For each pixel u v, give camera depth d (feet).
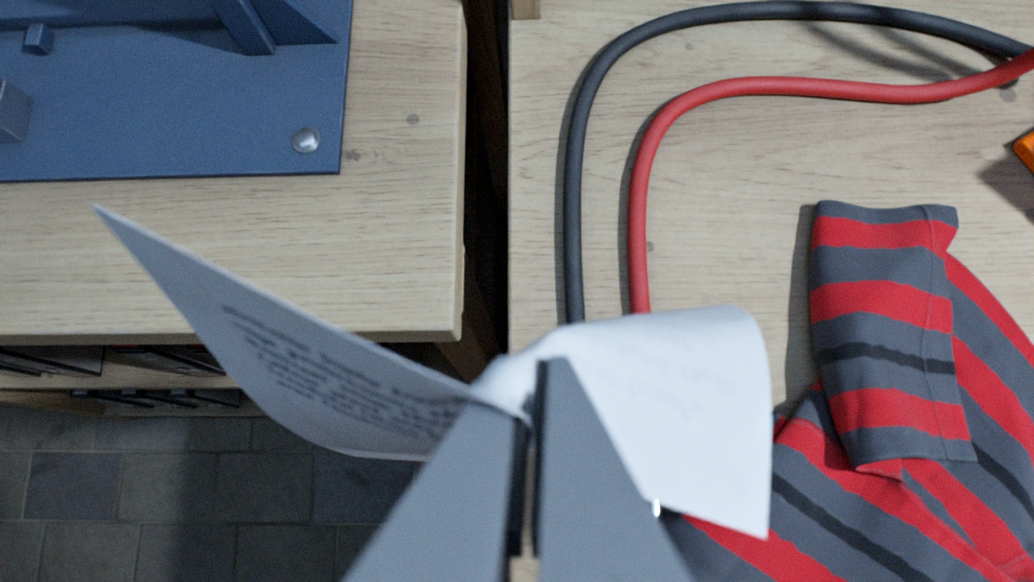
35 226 1.306
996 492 1.072
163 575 3.795
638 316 0.486
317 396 0.501
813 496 1.076
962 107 1.308
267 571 3.787
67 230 1.302
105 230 1.299
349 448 0.834
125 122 1.338
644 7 1.390
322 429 0.666
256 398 0.620
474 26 2.467
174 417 4.034
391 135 1.331
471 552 0.253
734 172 1.287
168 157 1.314
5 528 3.892
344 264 1.264
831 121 1.309
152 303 1.256
